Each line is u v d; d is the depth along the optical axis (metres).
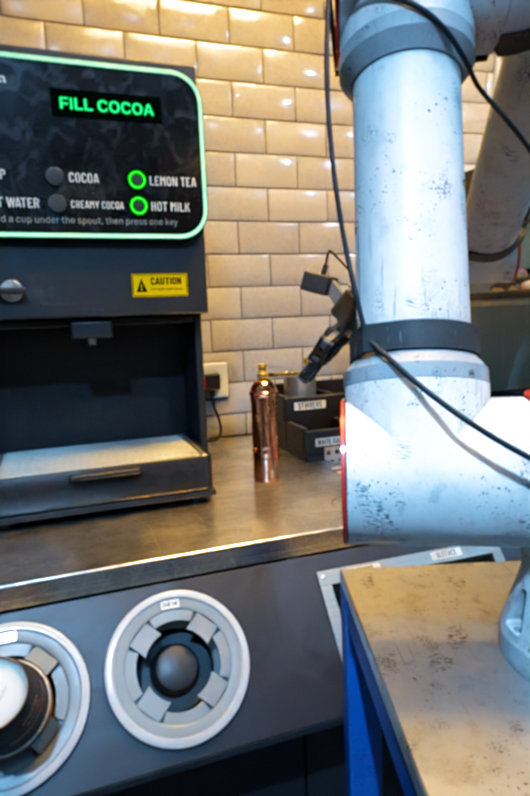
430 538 0.448
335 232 1.484
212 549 0.759
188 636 0.750
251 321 1.440
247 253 1.418
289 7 1.381
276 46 1.383
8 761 0.611
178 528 0.838
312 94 1.423
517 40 0.519
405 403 0.437
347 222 1.497
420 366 0.437
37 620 0.688
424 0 0.474
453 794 0.356
